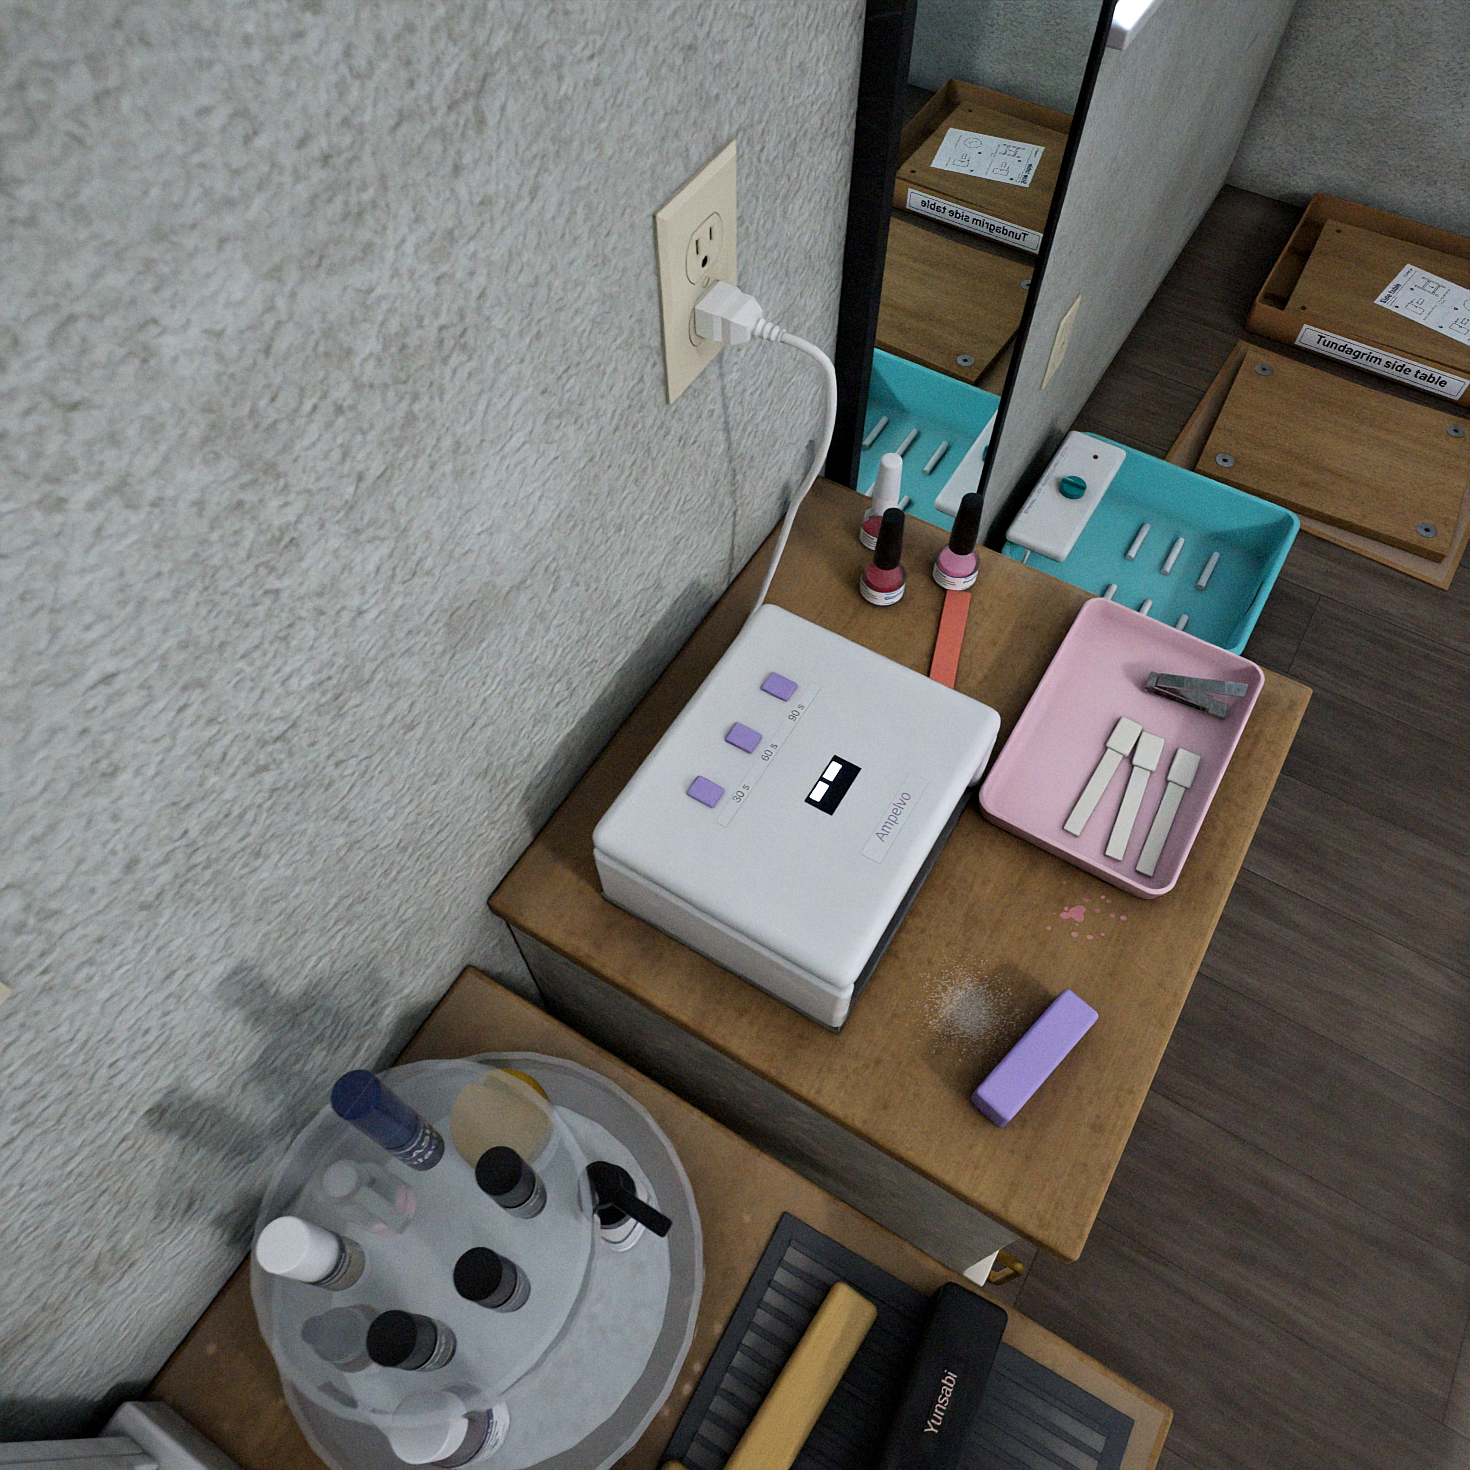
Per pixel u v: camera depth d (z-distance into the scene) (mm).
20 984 390
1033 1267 1319
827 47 590
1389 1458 1218
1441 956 1508
